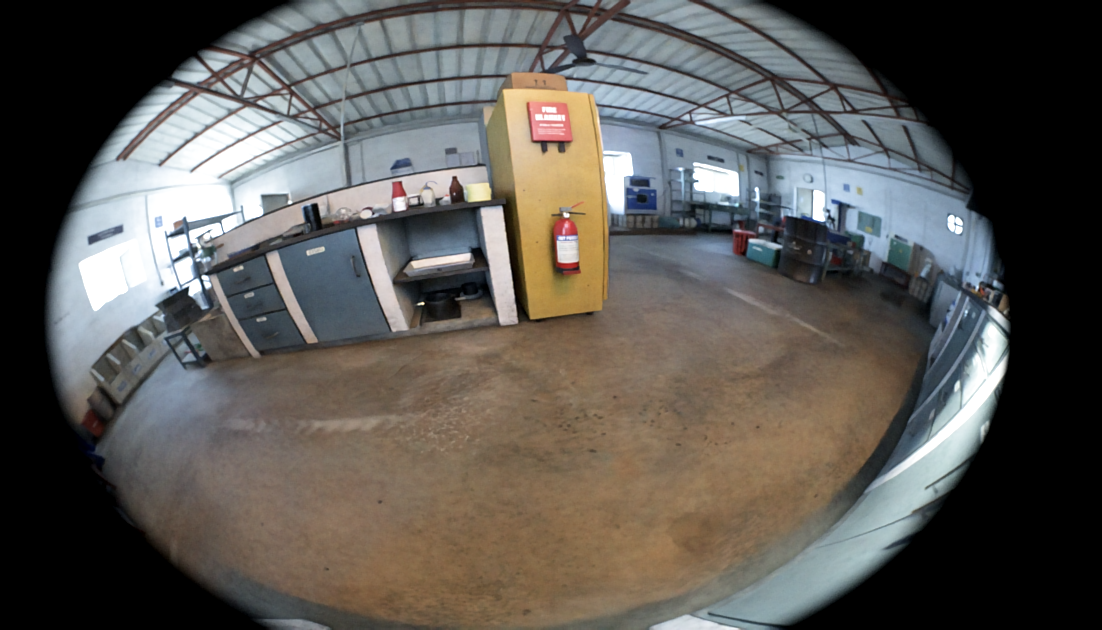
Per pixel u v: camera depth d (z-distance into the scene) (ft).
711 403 3.016
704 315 5.264
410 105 8.968
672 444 2.535
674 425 2.798
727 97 6.433
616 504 1.920
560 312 5.309
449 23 2.229
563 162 3.671
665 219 15.477
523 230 4.270
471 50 4.520
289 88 3.270
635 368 3.915
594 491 2.113
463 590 0.949
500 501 2.071
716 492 1.770
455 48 4.126
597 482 2.218
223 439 2.225
